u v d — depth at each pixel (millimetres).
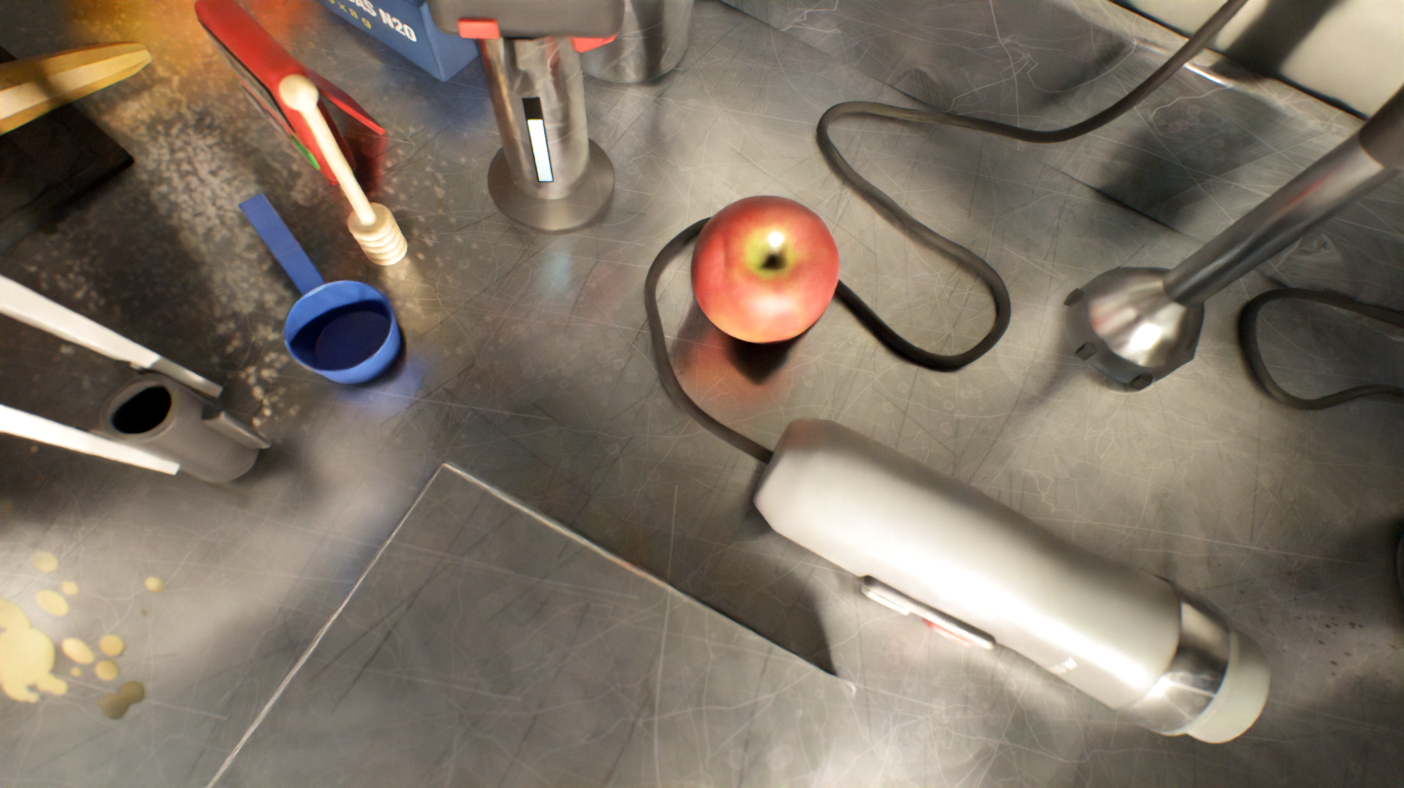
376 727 242
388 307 320
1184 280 326
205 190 361
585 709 251
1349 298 387
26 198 345
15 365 318
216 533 299
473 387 334
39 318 227
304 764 236
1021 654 311
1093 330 361
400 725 243
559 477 322
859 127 418
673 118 408
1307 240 374
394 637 254
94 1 401
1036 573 271
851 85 431
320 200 365
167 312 335
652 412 338
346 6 399
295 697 244
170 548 295
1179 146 369
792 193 395
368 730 242
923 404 353
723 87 421
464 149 386
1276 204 279
